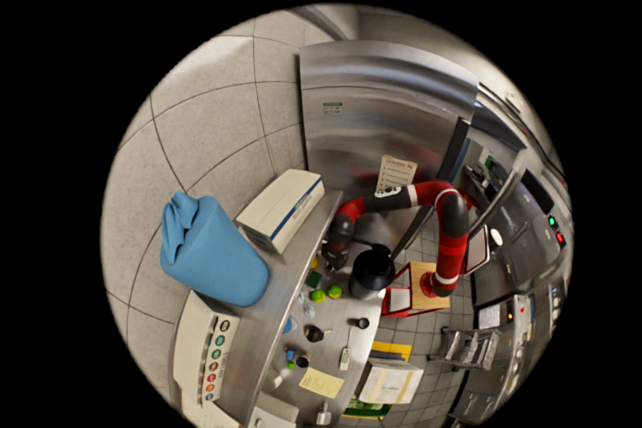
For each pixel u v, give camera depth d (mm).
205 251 105
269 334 198
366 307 728
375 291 563
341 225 477
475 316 1181
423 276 839
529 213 427
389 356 1012
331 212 375
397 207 488
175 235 80
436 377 791
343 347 593
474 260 404
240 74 100
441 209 316
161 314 90
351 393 414
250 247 212
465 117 193
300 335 626
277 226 254
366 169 548
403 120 325
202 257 102
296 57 175
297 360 465
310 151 547
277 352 551
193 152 139
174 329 112
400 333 1261
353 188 654
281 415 212
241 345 173
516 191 631
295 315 693
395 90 240
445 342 1080
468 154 2068
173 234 77
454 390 524
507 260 807
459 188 2716
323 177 652
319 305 735
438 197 331
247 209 278
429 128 306
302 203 315
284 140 420
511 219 786
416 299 758
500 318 635
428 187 399
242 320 206
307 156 573
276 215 266
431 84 164
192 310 129
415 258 1842
